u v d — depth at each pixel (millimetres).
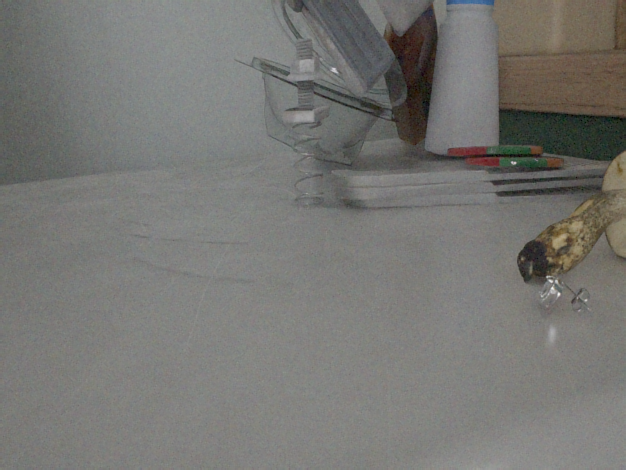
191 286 250
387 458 137
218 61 699
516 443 143
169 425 154
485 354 181
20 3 607
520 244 280
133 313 226
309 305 224
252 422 153
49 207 413
